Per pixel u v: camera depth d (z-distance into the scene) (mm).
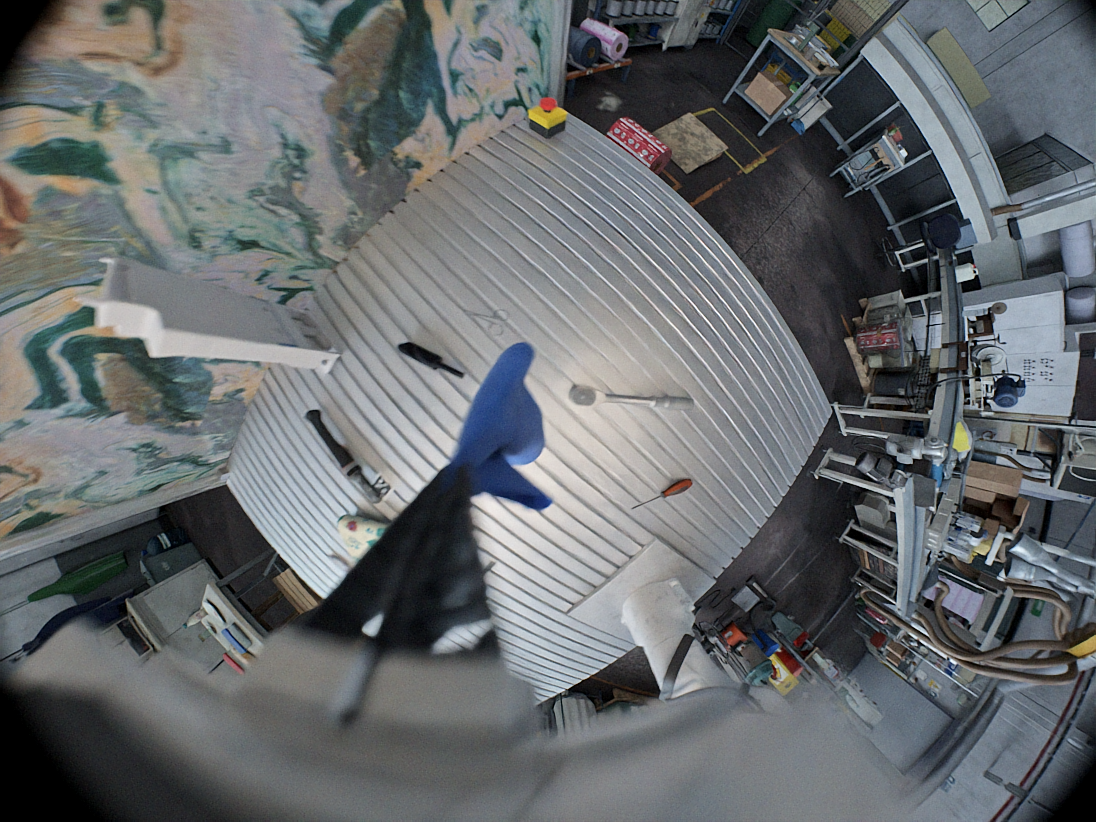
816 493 1634
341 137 198
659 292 470
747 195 1502
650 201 458
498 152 416
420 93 226
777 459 507
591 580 452
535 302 433
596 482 450
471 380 421
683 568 463
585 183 440
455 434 419
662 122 1409
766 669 1065
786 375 513
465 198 411
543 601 448
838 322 1647
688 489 474
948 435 598
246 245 186
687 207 469
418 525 56
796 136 1648
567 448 442
